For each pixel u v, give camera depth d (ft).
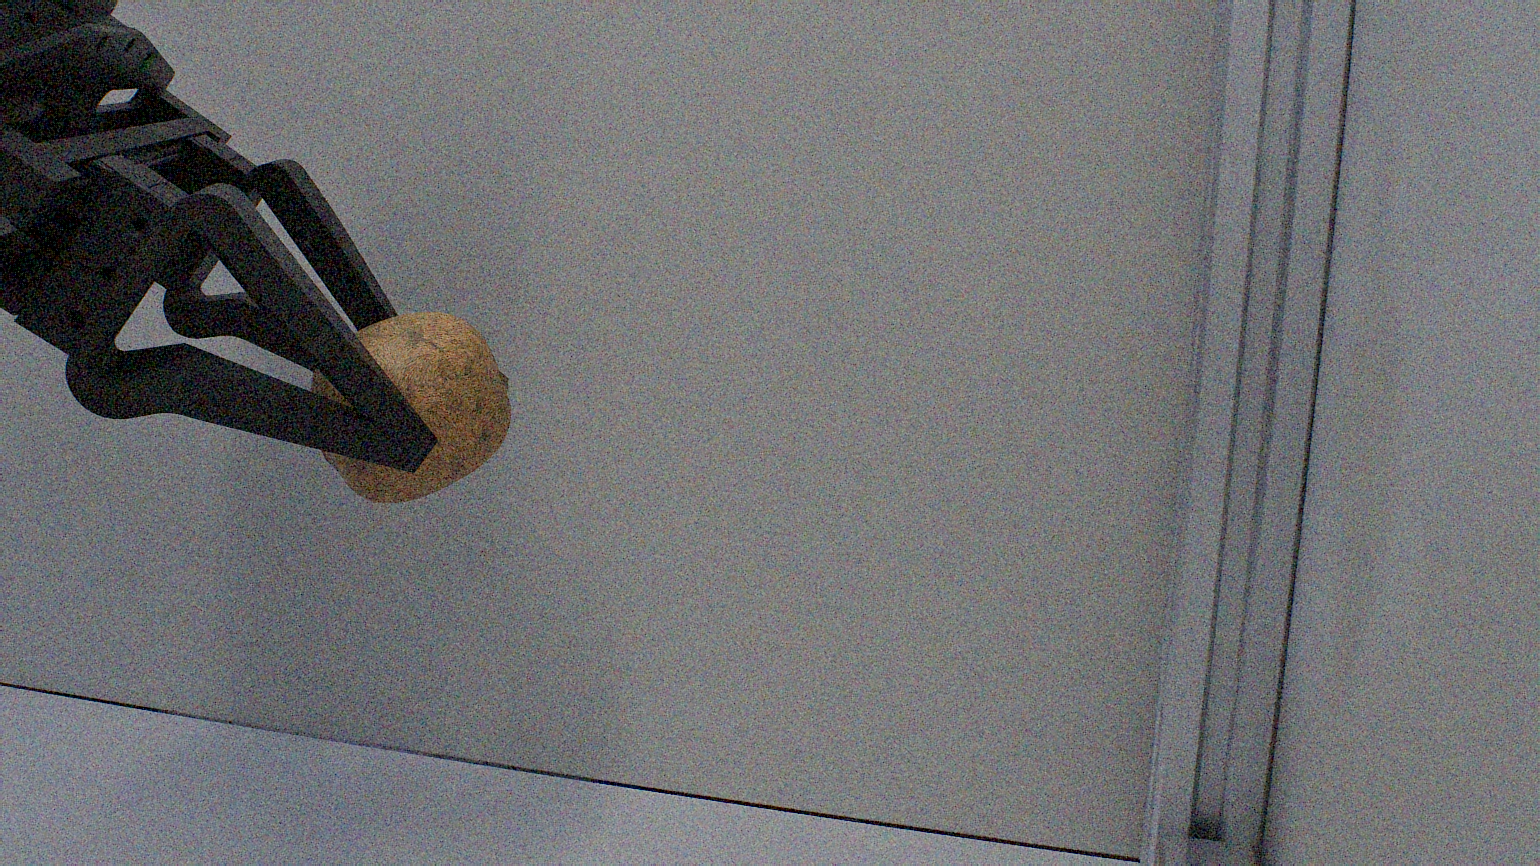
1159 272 1.094
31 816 1.230
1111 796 1.200
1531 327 0.521
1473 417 0.591
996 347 1.145
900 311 1.161
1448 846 0.577
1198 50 1.051
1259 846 1.074
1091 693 1.185
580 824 1.254
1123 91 1.073
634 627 1.299
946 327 1.153
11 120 0.798
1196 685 1.059
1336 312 0.934
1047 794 1.216
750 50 1.150
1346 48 0.934
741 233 1.187
